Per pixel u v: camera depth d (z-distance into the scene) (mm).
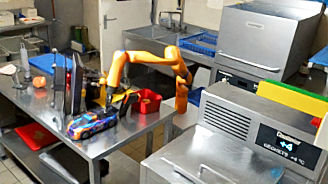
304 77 2566
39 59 2438
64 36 4934
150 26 3839
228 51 2585
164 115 1793
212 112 1450
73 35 5066
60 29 4829
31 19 4033
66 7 4773
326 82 2497
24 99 1841
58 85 1634
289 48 2225
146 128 1659
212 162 1226
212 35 3295
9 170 2479
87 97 1866
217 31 3399
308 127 1204
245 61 2429
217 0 3289
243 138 1374
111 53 3649
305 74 2614
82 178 2122
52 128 1581
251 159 1264
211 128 1487
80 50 4851
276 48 2292
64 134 1538
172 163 1245
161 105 1906
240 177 1156
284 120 1242
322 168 613
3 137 2491
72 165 2238
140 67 4205
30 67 2308
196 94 3575
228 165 1216
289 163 1255
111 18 3451
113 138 1539
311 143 1162
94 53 5231
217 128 1461
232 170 1190
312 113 1540
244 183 1127
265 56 2372
